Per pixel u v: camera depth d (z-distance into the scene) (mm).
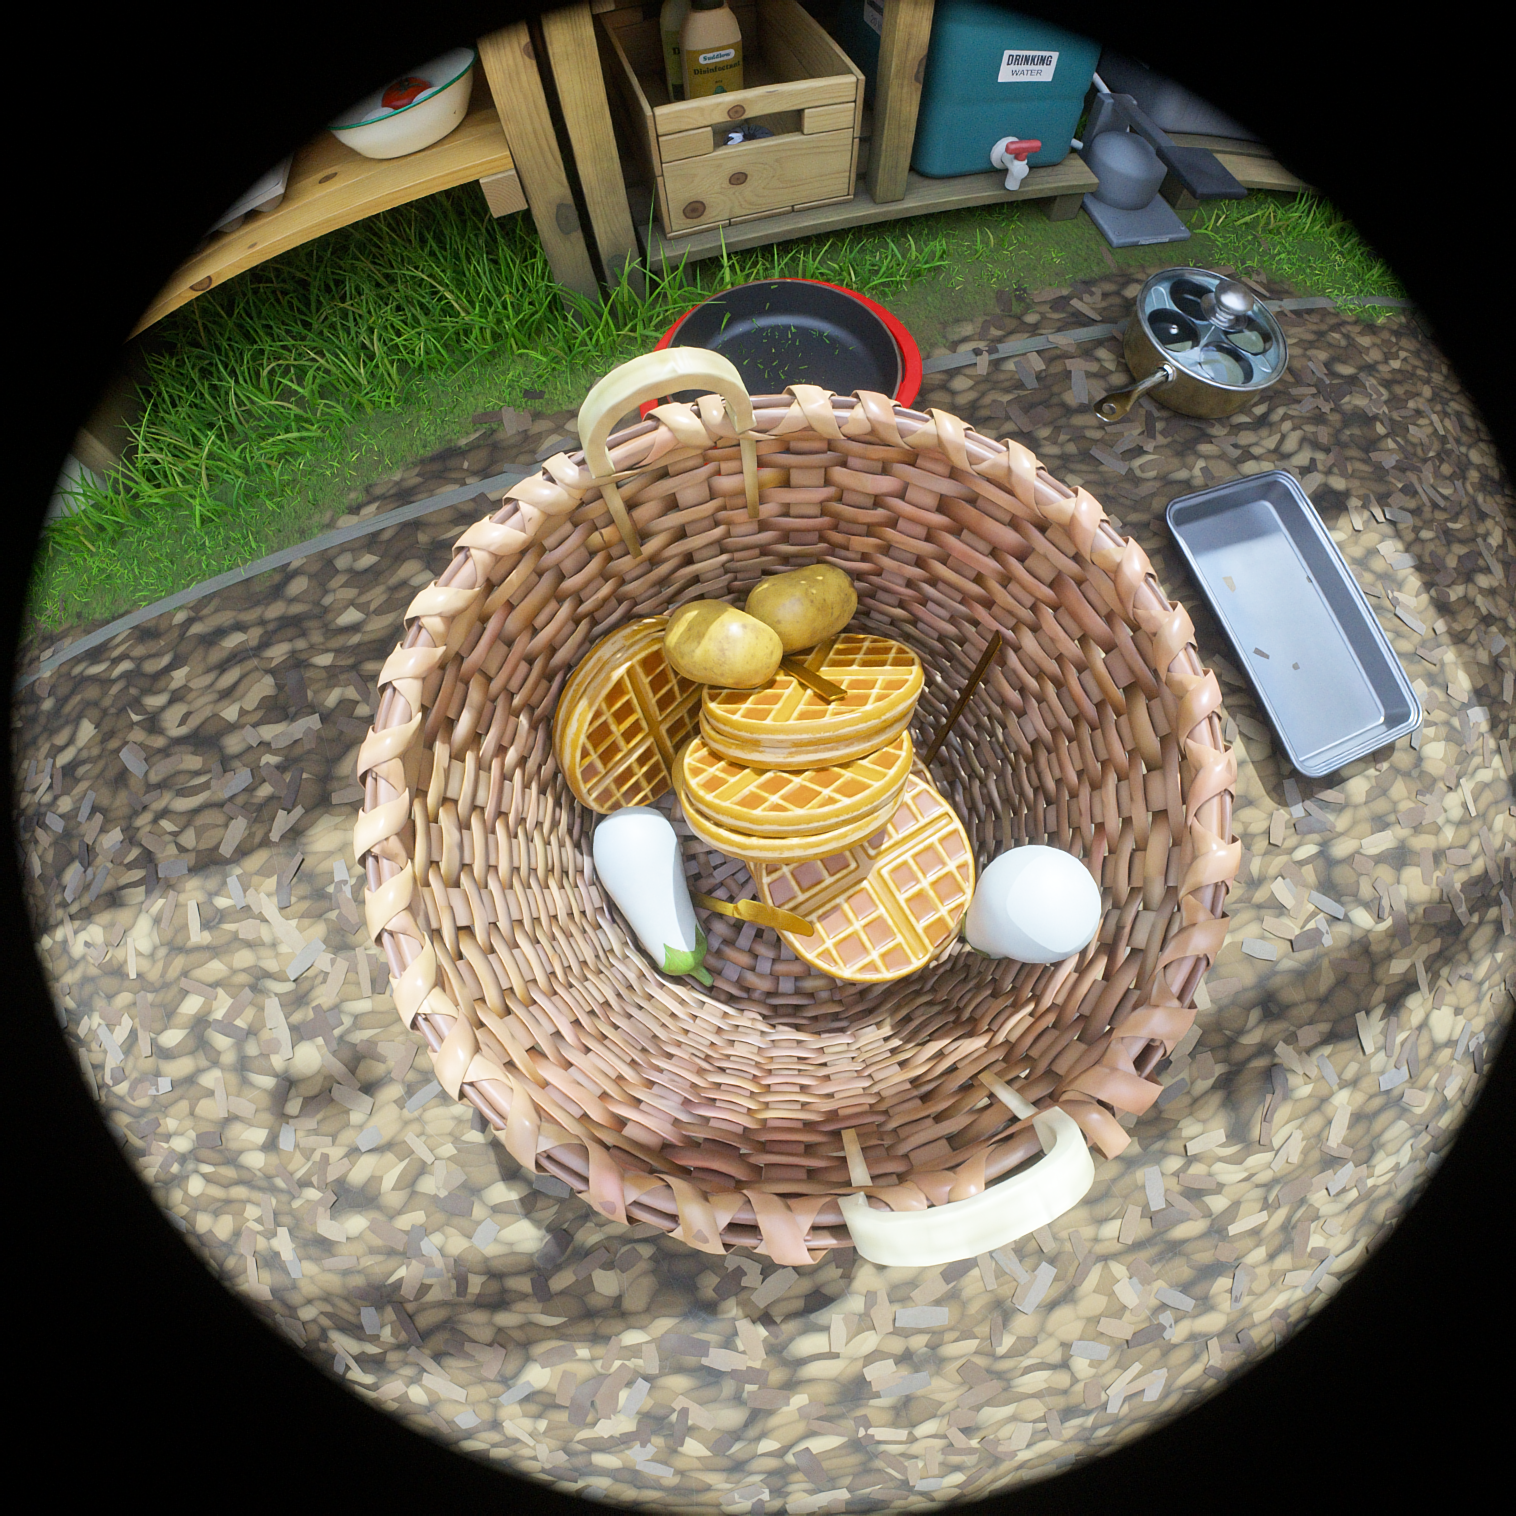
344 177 575
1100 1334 552
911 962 518
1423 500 765
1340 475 771
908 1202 302
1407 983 626
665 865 576
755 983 627
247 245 556
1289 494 728
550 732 546
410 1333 546
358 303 820
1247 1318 548
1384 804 672
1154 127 753
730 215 753
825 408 403
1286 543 743
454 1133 596
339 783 675
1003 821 608
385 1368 537
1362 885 651
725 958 632
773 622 519
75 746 684
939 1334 555
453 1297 559
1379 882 649
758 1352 551
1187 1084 606
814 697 492
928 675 641
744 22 797
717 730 501
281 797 671
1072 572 430
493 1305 559
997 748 610
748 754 482
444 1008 329
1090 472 765
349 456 771
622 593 527
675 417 401
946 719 655
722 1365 548
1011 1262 569
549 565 446
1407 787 676
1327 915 644
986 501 440
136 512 759
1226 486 718
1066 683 487
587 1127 353
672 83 775
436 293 830
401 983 324
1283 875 654
